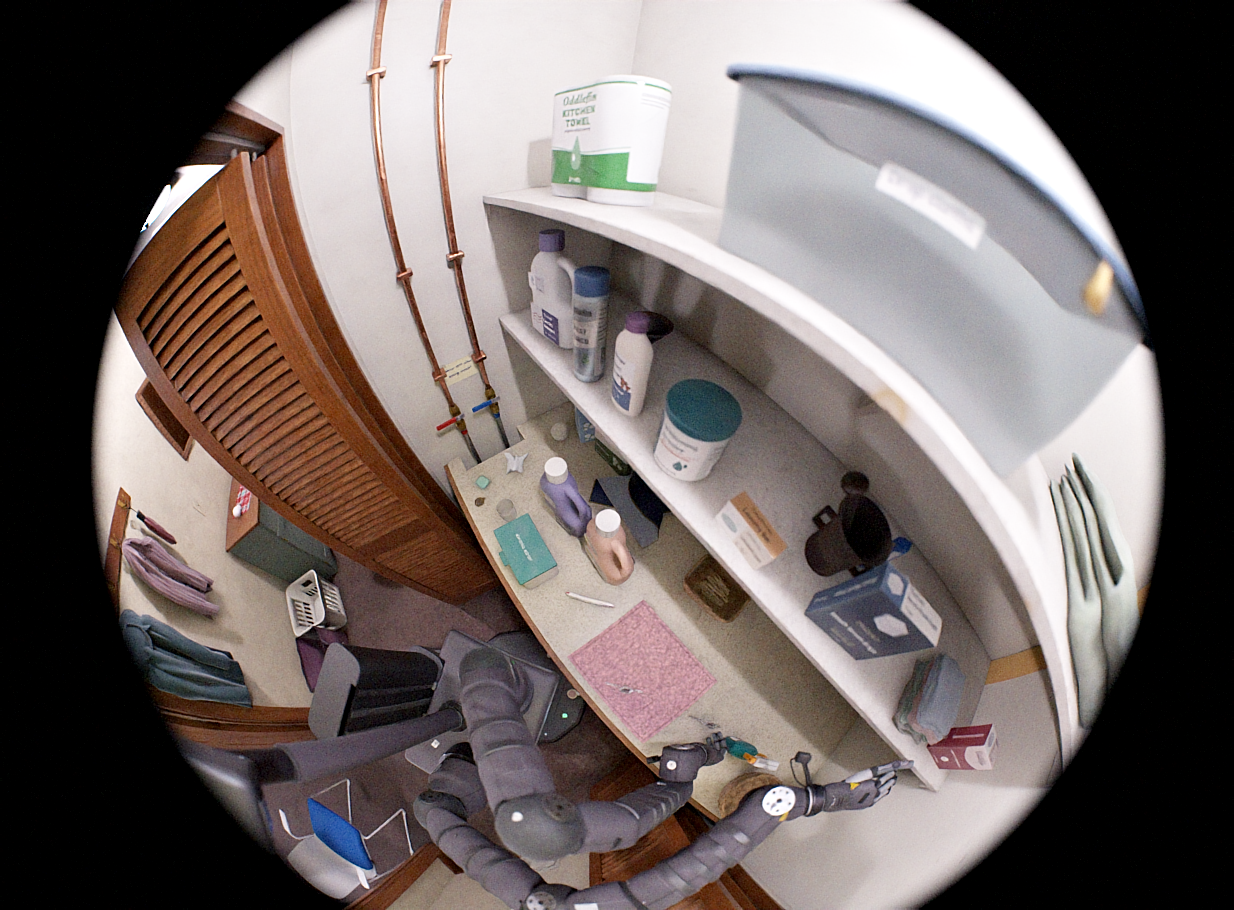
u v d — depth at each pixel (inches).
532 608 30.99
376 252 16.25
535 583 30.98
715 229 12.81
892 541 14.88
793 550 18.17
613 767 42.03
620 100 8.55
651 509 39.59
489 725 11.15
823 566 16.36
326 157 6.58
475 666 16.73
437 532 35.03
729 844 6.01
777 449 23.14
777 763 16.01
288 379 11.81
